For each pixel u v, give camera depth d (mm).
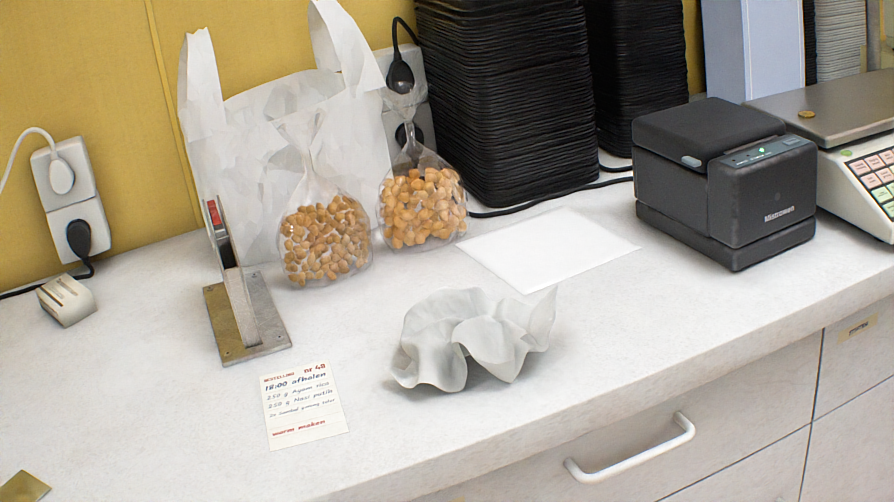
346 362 859
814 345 893
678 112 989
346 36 1034
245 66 1168
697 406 850
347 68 1041
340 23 1034
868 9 1127
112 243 1188
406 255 1055
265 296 997
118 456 756
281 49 1178
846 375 944
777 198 885
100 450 767
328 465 716
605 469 783
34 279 1157
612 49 1165
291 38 1177
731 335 801
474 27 1028
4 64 1021
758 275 892
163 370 888
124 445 771
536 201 1132
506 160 1111
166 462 742
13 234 1118
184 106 1110
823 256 906
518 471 788
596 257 981
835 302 842
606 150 1273
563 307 895
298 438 755
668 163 950
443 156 1266
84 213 1111
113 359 923
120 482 719
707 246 927
